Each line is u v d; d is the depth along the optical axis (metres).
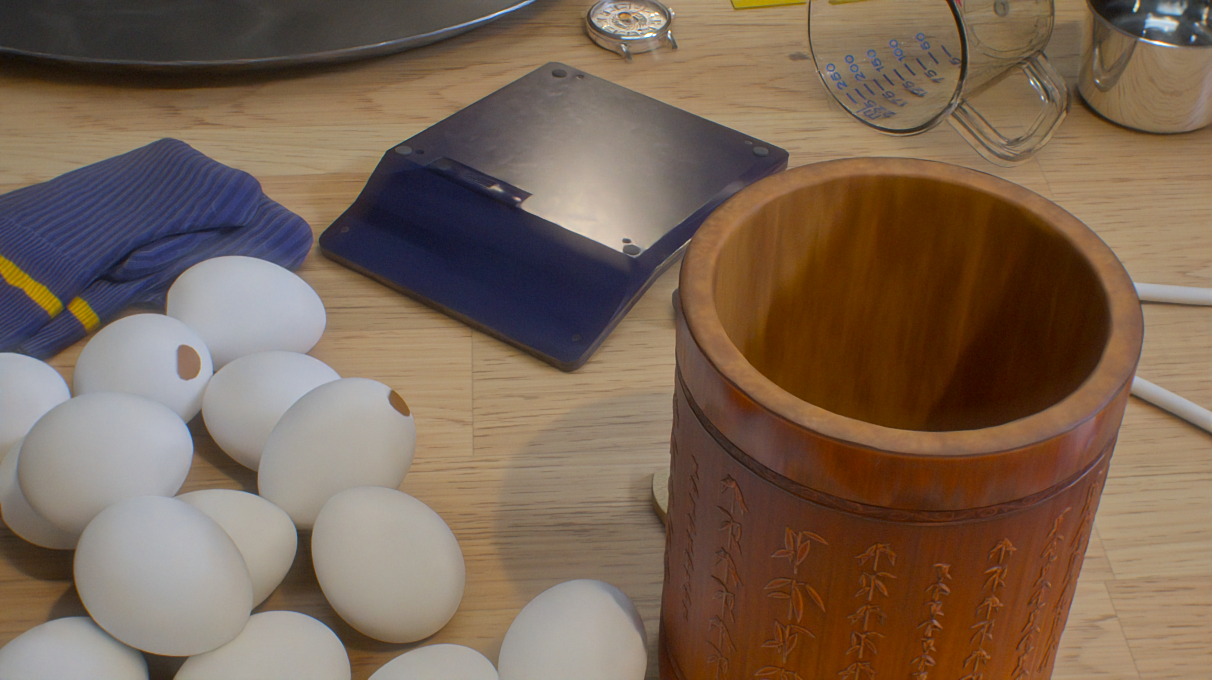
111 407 0.510
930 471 0.398
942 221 0.485
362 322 0.659
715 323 0.429
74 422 0.508
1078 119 0.772
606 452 0.608
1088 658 0.542
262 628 0.493
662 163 0.715
